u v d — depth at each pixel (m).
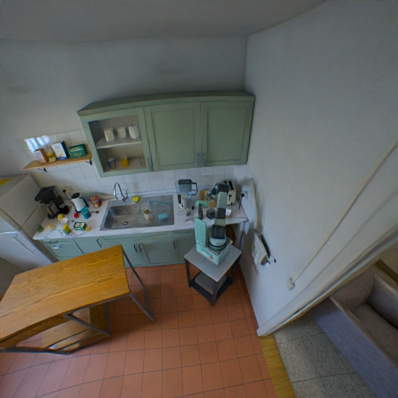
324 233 0.823
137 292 2.192
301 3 0.646
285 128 1.081
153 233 1.958
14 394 1.462
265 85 1.224
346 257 0.668
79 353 1.625
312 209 0.913
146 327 1.851
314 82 0.755
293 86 0.915
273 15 0.769
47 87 1.371
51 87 1.376
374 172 0.538
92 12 0.664
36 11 0.675
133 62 1.371
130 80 1.466
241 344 1.697
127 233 1.852
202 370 1.529
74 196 1.968
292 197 1.104
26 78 1.311
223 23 0.918
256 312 1.832
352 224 0.650
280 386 1.428
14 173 1.838
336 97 0.653
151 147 1.609
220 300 2.111
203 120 1.511
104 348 1.661
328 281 0.780
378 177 0.533
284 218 1.223
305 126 0.885
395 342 1.314
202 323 1.896
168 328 1.851
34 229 1.829
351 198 0.648
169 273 2.421
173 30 1.078
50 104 1.460
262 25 0.954
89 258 1.500
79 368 1.542
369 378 1.229
